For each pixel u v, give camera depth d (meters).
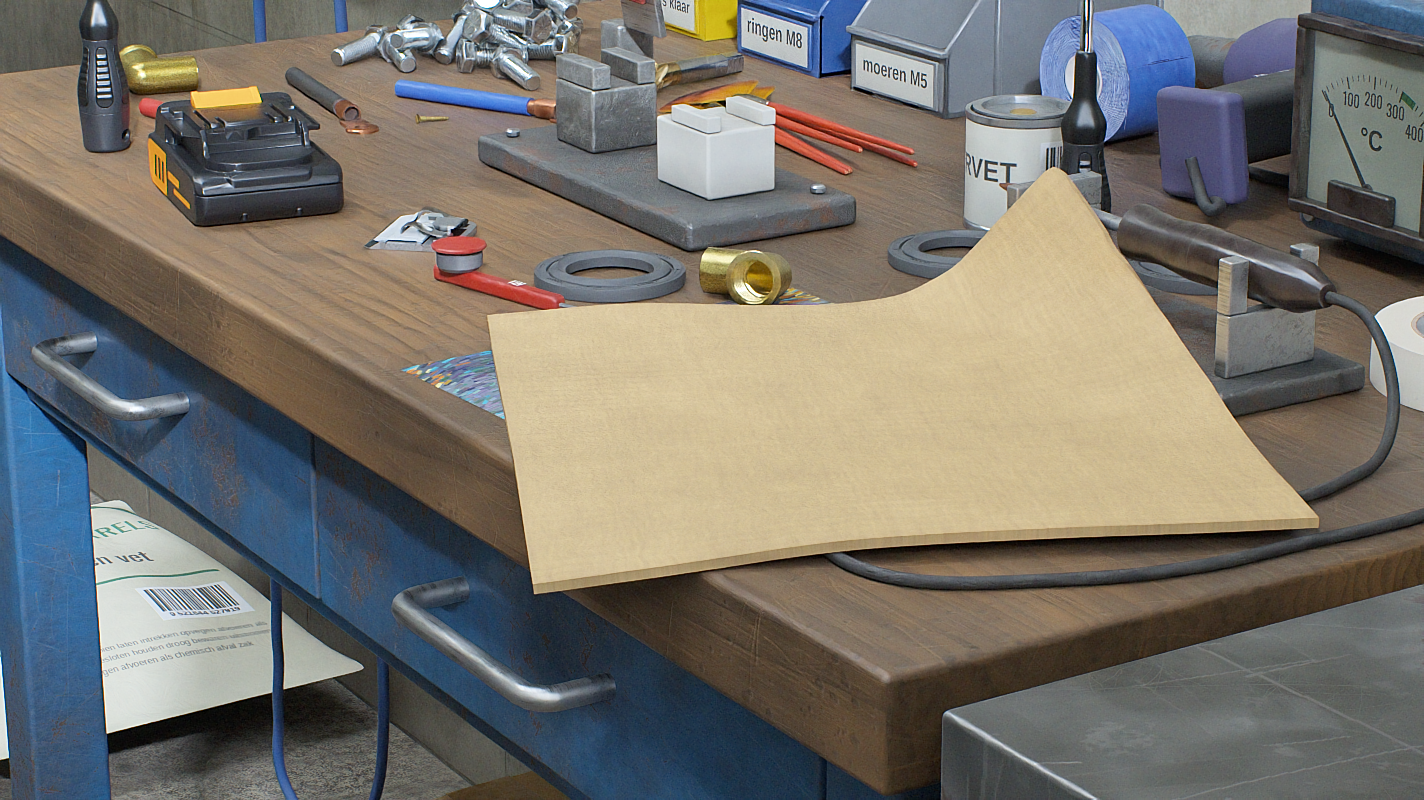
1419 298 1.398
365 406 1.388
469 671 1.335
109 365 1.757
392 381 1.374
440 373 1.383
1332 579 1.165
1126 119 1.744
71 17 3.695
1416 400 1.328
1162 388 1.321
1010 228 1.434
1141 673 1.068
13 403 1.927
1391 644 1.091
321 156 1.645
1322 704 1.043
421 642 1.466
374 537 1.491
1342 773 0.993
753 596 1.137
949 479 1.227
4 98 1.896
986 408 1.320
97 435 1.793
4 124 1.832
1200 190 1.620
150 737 3.224
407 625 1.380
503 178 1.707
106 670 3.121
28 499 1.948
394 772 3.142
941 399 1.332
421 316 1.466
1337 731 1.023
